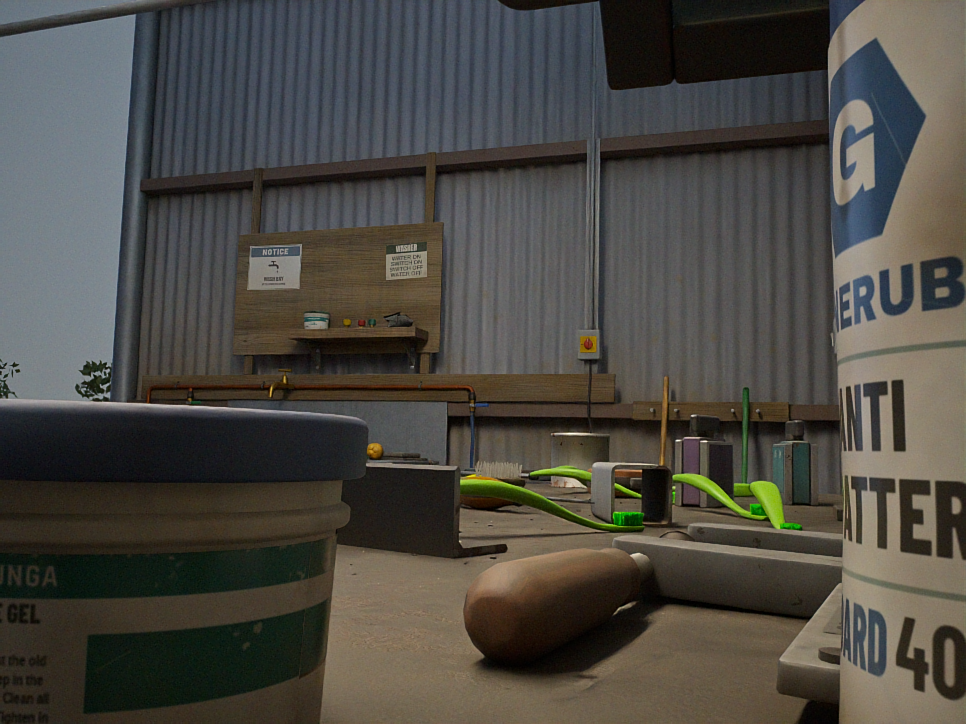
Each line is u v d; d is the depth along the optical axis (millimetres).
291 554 151
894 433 121
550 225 4231
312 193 4675
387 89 4580
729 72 386
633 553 367
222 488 140
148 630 133
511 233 4296
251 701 144
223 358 4734
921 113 119
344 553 502
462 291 4352
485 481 619
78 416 127
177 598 135
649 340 4034
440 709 207
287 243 4518
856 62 132
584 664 254
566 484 1475
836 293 140
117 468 129
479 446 4233
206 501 138
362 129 4601
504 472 1355
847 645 131
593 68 4098
